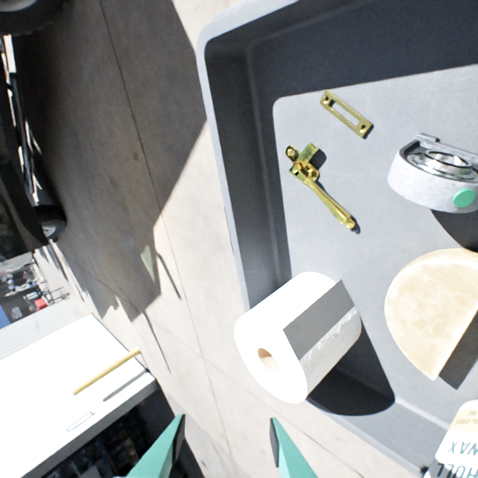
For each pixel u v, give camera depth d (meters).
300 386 0.340
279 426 0.192
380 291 0.357
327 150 0.340
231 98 0.366
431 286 0.283
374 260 0.348
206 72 0.339
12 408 4.738
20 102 2.806
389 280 0.344
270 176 0.416
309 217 0.393
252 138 0.398
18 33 2.262
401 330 0.321
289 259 0.448
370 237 0.341
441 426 0.360
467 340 0.306
